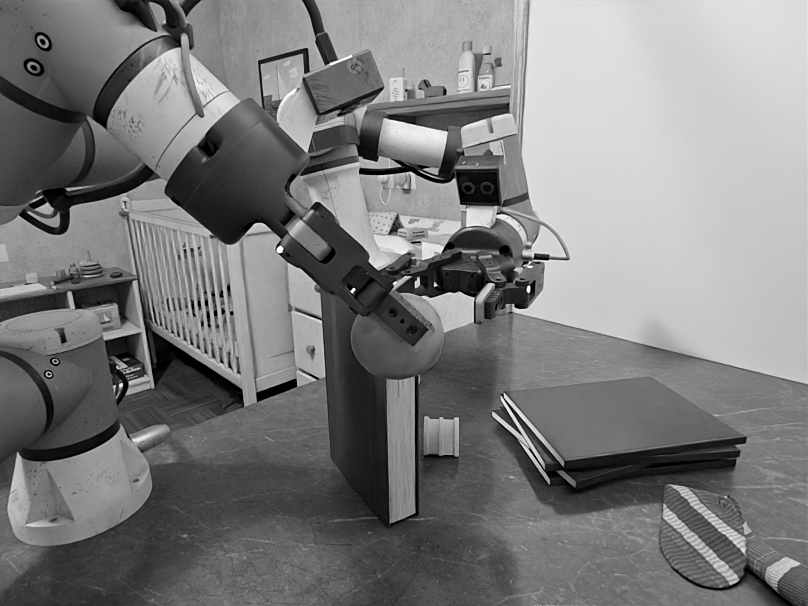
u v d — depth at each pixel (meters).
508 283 0.417
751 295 0.817
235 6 2.740
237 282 1.911
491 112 1.742
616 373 0.837
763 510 0.517
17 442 0.416
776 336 0.804
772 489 0.548
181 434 0.674
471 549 0.471
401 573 0.446
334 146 0.559
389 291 0.290
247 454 0.626
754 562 0.436
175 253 2.293
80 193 0.339
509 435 0.659
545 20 0.964
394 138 0.665
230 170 0.264
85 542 0.488
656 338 0.941
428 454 0.621
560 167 1.005
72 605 0.419
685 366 0.860
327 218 0.295
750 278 0.813
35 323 0.477
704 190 0.833
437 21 1.822
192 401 2.566
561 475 0.561
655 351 0.926
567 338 0.996
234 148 0.263
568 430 0.600
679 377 0.819
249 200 0.270
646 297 0.938
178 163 0.268
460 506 0.529
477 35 1.717
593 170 0.959
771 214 0.775
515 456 0.614
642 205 0.908
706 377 0.818
